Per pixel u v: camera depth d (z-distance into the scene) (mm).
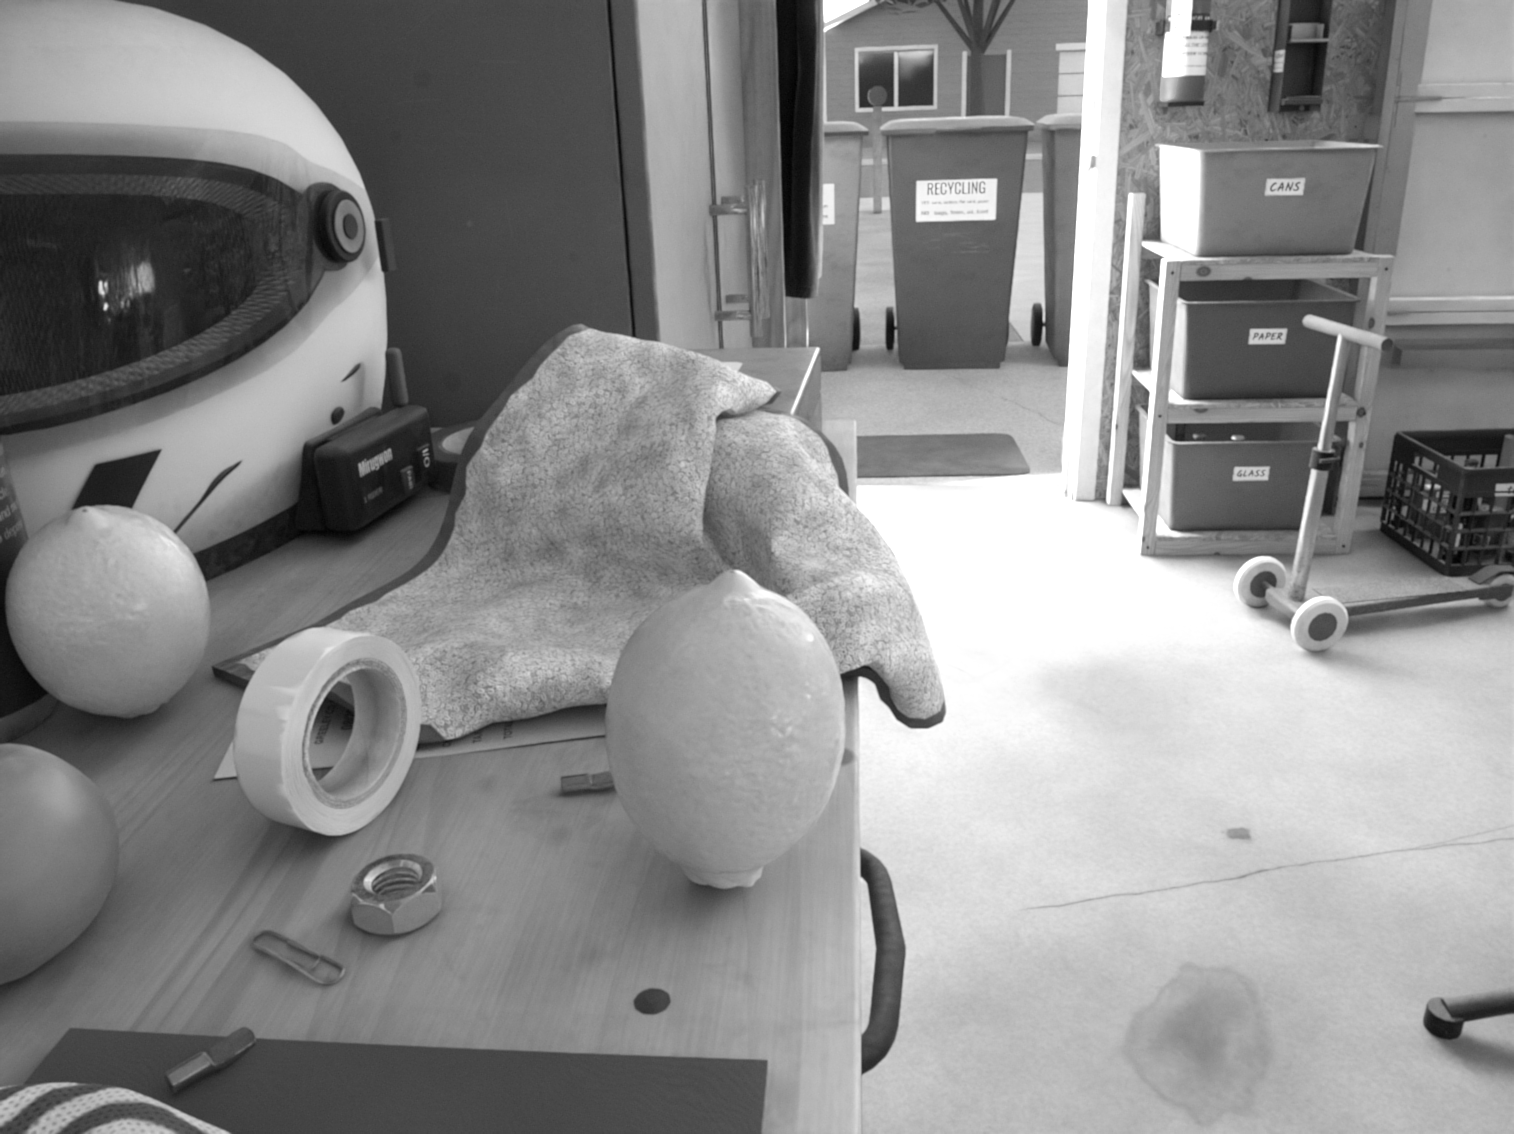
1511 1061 1343
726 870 287
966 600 2675
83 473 462
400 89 723
